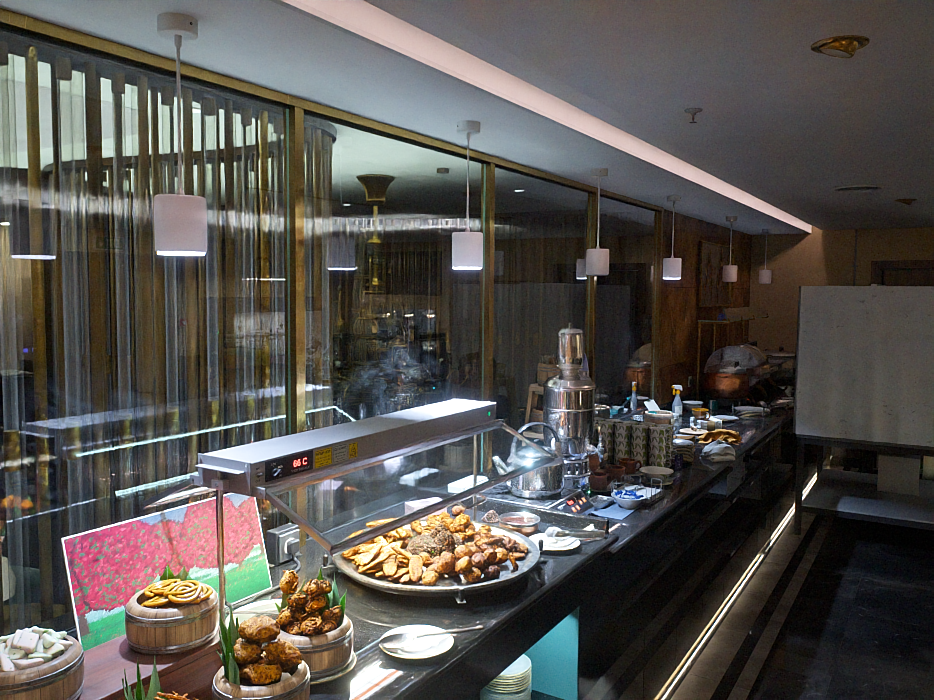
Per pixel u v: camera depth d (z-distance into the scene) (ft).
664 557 10.927
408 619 6.585
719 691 11.447
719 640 13.115
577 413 10.688
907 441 17.453
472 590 6.912
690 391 21.532
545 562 7.986
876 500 19.122
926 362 17.199
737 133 10.204
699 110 8.845
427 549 7.524
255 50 6.471
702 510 12.607
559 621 7.923
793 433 20.201
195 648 5.174
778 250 26.964
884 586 15.583
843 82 7.669
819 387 18.295
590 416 10.803
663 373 19.367
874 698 11.288
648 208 17.807
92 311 6.910
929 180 14.341
